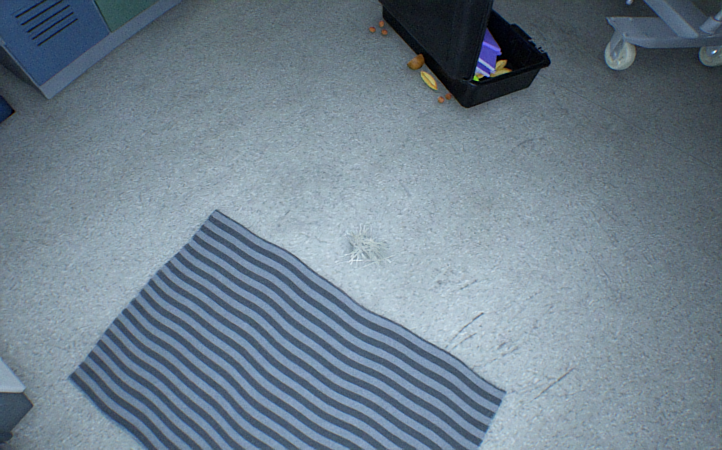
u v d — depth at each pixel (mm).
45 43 994
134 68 1199
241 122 1083
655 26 1166
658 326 815
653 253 909
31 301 814
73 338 779
